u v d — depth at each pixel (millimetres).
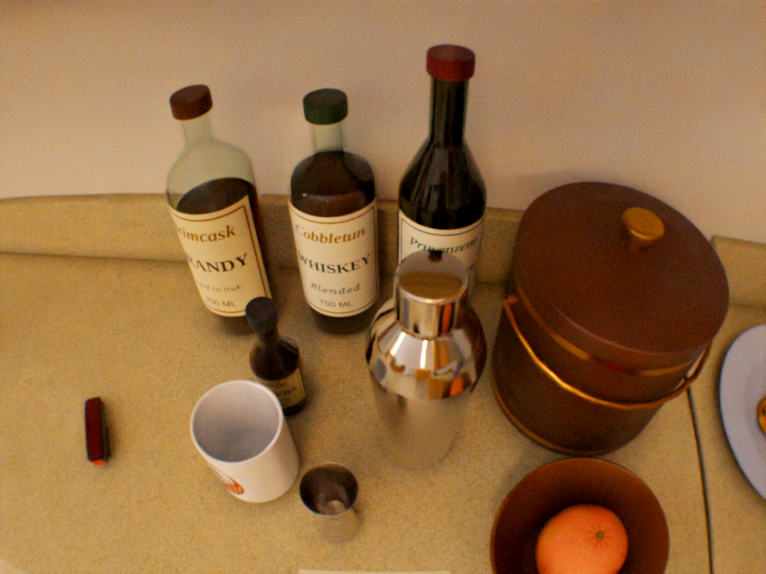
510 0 375
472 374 347
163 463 467
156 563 399
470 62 337
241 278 494
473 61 341
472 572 397
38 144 536
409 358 333
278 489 424
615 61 398
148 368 539
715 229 515
